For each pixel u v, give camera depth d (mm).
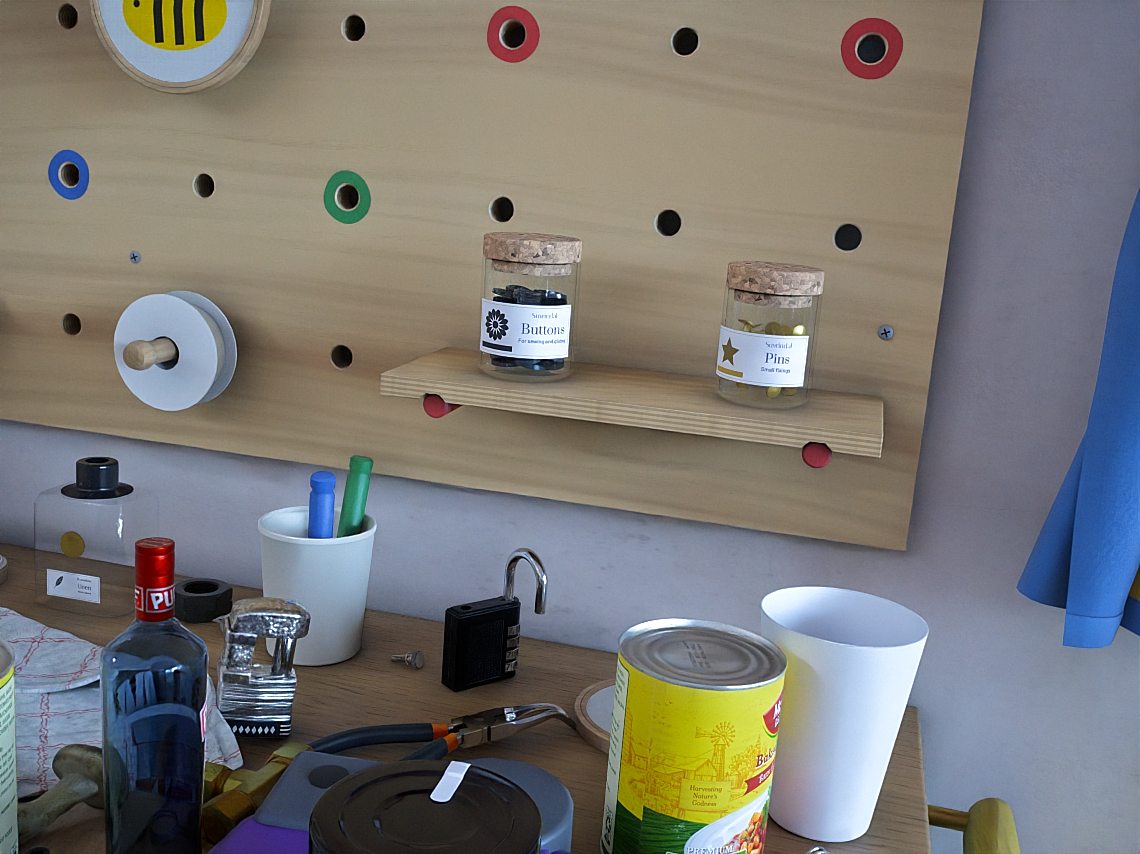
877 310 640
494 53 673
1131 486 568
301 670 691
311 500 671
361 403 737
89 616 748
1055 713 690
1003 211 648
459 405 640
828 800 536
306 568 678
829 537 670
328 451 750
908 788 604
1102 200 633
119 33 700
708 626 542
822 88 627
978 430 673
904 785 606
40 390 803
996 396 667
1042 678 688
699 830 483
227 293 749
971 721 705
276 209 729
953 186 618
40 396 804
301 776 484
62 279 782
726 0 632
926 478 686
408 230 707
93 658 648
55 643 664
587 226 676
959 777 713
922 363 638
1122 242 571
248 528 821
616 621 757
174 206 748
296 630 591
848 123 627
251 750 590
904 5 608
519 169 681
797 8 623
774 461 671
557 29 660
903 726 678
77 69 750
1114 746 684
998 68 636
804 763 534
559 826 463
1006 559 682
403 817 350
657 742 481
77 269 777
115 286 771
